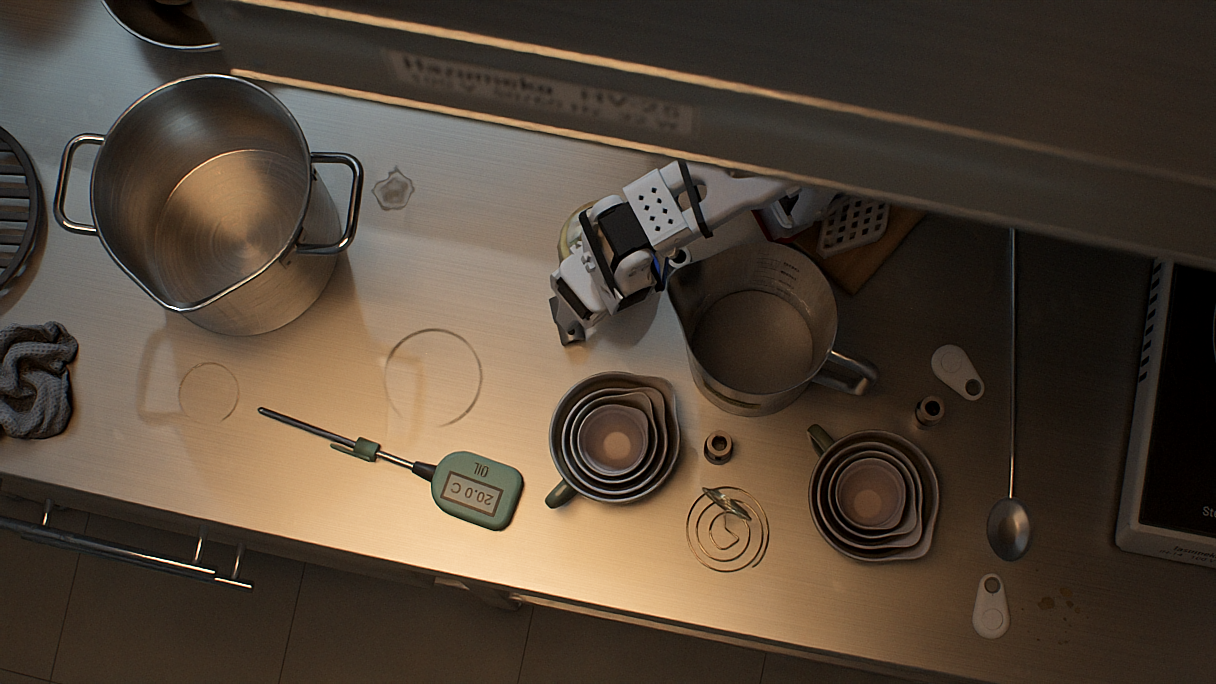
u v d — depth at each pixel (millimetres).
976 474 1438
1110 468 1437
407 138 1506
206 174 1498
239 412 1457
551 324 1470
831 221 1461
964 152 535
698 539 1427
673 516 1434
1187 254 581
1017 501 1426
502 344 1467
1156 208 545
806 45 507
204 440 1453
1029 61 496
